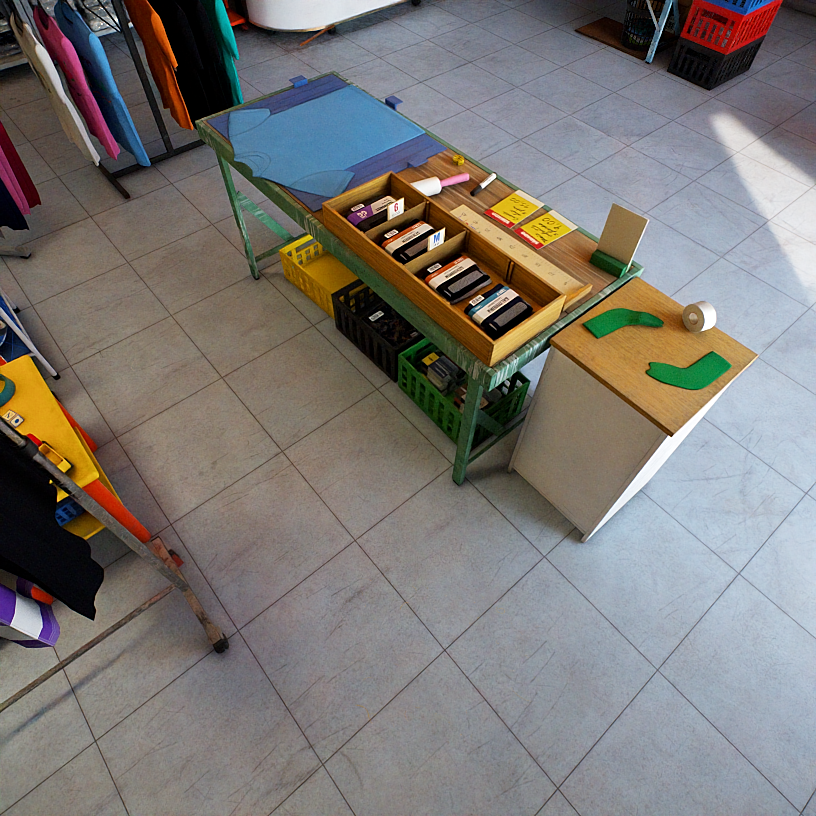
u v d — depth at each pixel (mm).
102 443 2038
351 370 2245
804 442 2073
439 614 1705
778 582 1772
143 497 1917
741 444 2065
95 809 1420
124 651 1635
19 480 1042
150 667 1611
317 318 2407
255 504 1906
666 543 1842
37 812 1415
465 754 1497
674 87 3614
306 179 1760
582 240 1620
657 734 1529
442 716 1548
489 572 1781
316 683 1592
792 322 2424
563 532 1861
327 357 2283
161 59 2647
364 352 2280
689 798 1447
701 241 2731
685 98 3533
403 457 2018
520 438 1789
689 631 1684
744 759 1497
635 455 1387
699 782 1467
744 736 1528
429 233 1529
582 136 3265
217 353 2289
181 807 1424
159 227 2747
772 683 1605
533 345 1385
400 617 1698
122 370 2233
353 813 1421
